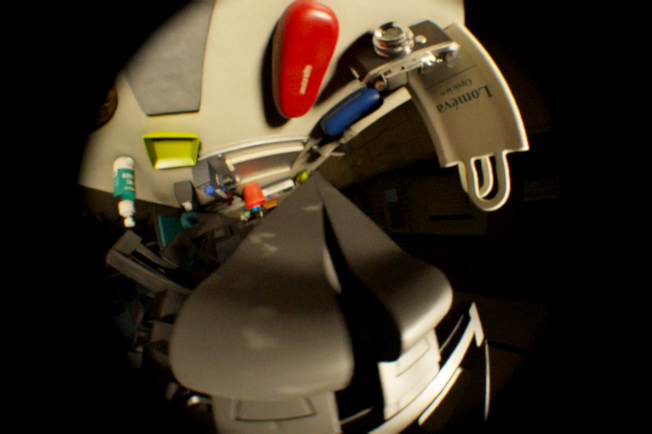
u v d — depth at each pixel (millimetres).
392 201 1726
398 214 1715
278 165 380
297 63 56
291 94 97
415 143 873
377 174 1389
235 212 844
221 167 206
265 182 522
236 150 186
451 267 1158
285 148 278
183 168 123
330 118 199
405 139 933
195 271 81
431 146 761
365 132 1255
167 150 64
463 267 989
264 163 315
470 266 893
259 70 63
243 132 158
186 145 88
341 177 1964
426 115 101
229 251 4702
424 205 1325
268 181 529
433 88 71
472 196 94
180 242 59
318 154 450
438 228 1234
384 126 1034
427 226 1371
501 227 508
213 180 173
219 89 57
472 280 858
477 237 770
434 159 826
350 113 177
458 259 1052
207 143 123
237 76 56
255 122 151
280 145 259
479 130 55
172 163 84
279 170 422
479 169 603
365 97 143
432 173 1088
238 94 80
